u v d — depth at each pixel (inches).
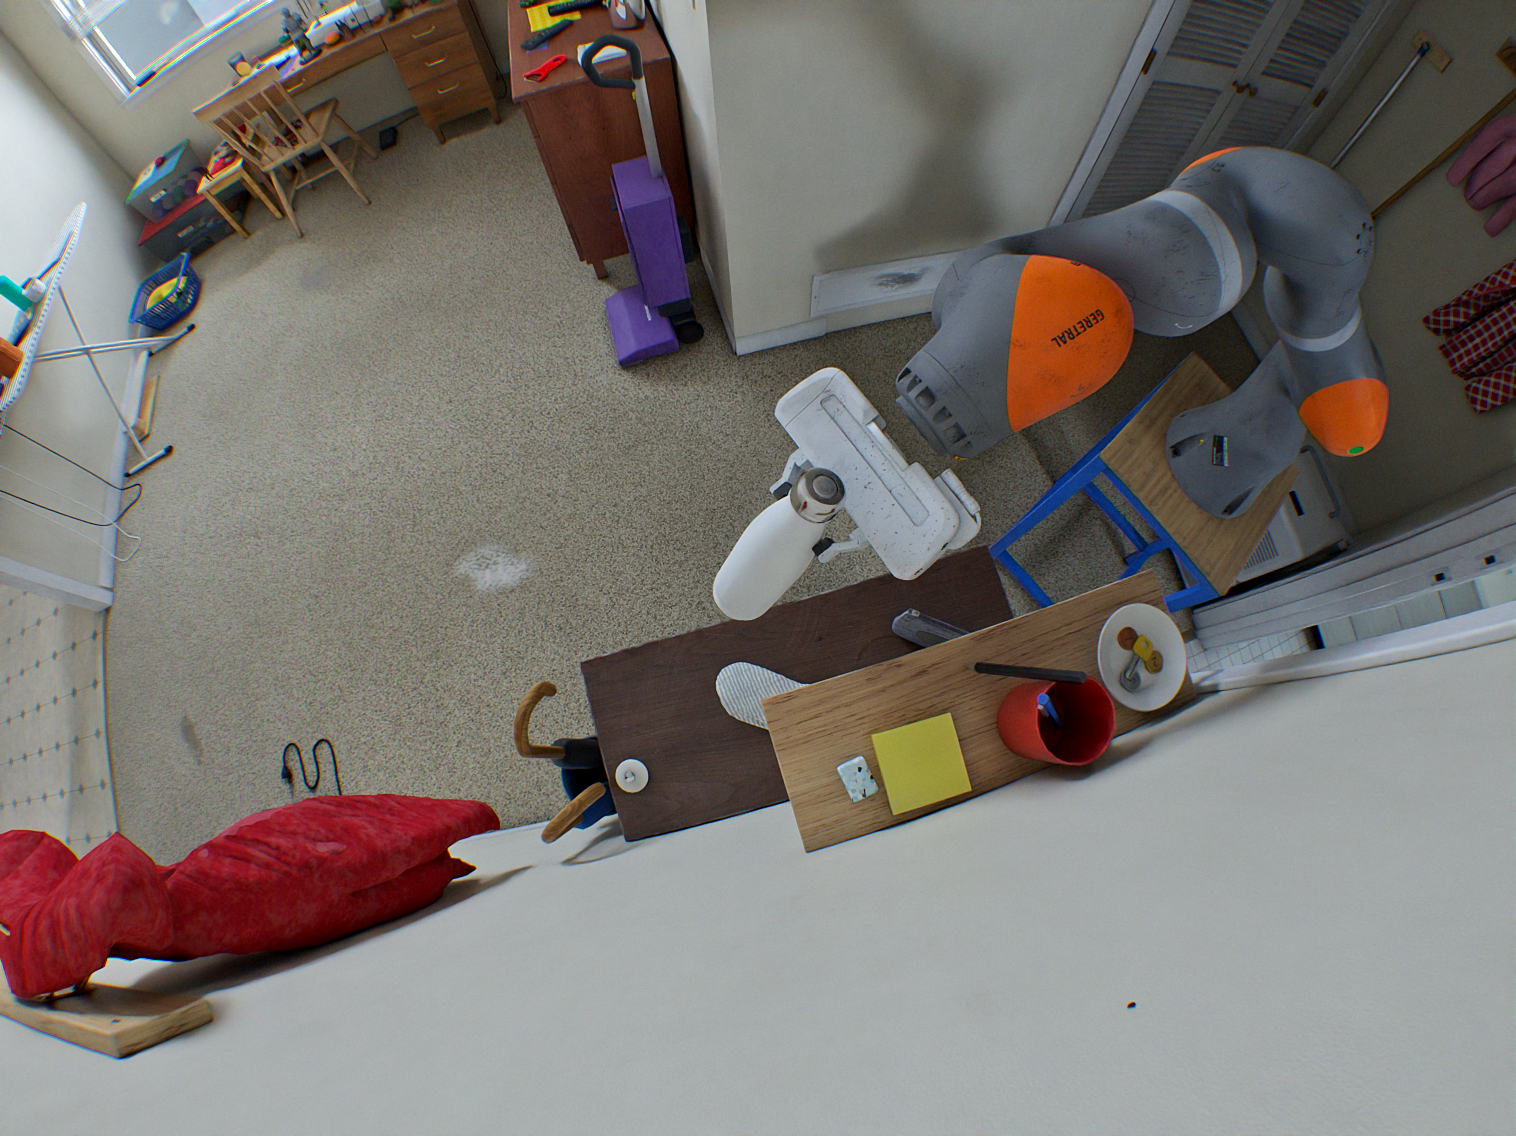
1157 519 39.48
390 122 97.60
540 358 78.28
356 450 75.67
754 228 56.36
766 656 36.85
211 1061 7.02
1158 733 18.52
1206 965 5.44
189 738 64.91
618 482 73.12
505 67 98.14
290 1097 6.23
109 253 71.37
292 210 83.67
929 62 40.12
